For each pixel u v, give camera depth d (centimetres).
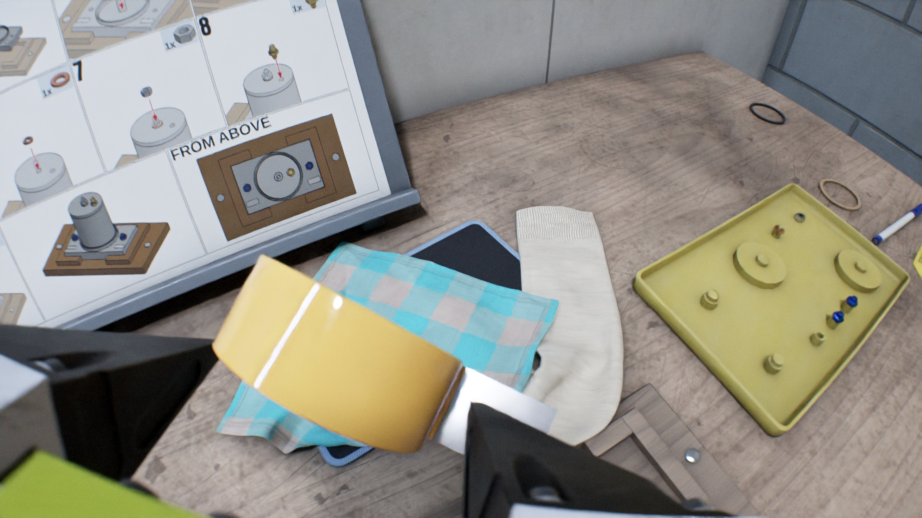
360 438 9.1
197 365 10.5
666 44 66.0
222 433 26.6
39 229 26.5
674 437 25.3
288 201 34.8
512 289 34.3
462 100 55.0
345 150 35.8
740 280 34.9
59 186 26.6
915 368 28.0
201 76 29.7
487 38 50.7
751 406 26.5
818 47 73.4
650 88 59.3
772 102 58.6
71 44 24.7
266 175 33.6
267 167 33.5
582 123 52.1
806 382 28.0
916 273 35.2
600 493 6.8
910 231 39.5
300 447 26.3
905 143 64.3
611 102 56.0
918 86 58.4
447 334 31.4
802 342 30.4
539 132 50.6
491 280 35.2
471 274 35.7
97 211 28.4
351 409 9.0
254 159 32.9
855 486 22.6
